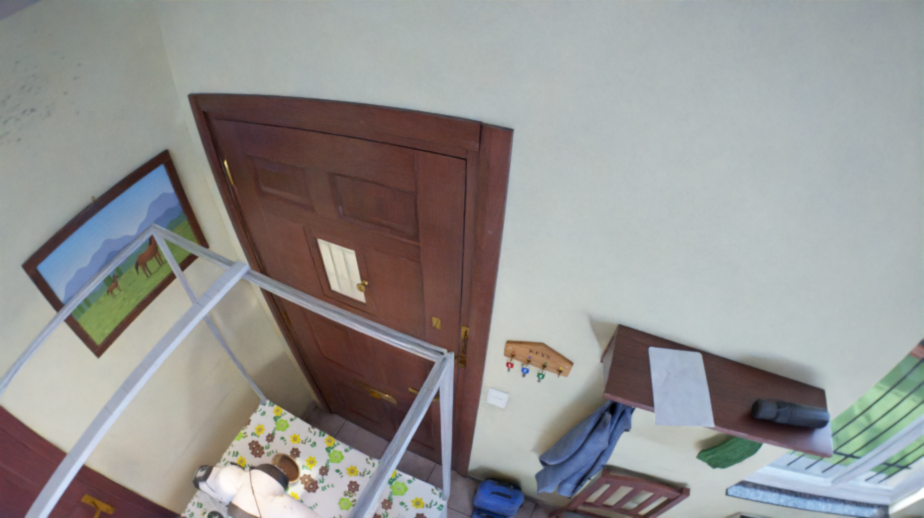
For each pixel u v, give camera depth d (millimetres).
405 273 1099
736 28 392
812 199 475
